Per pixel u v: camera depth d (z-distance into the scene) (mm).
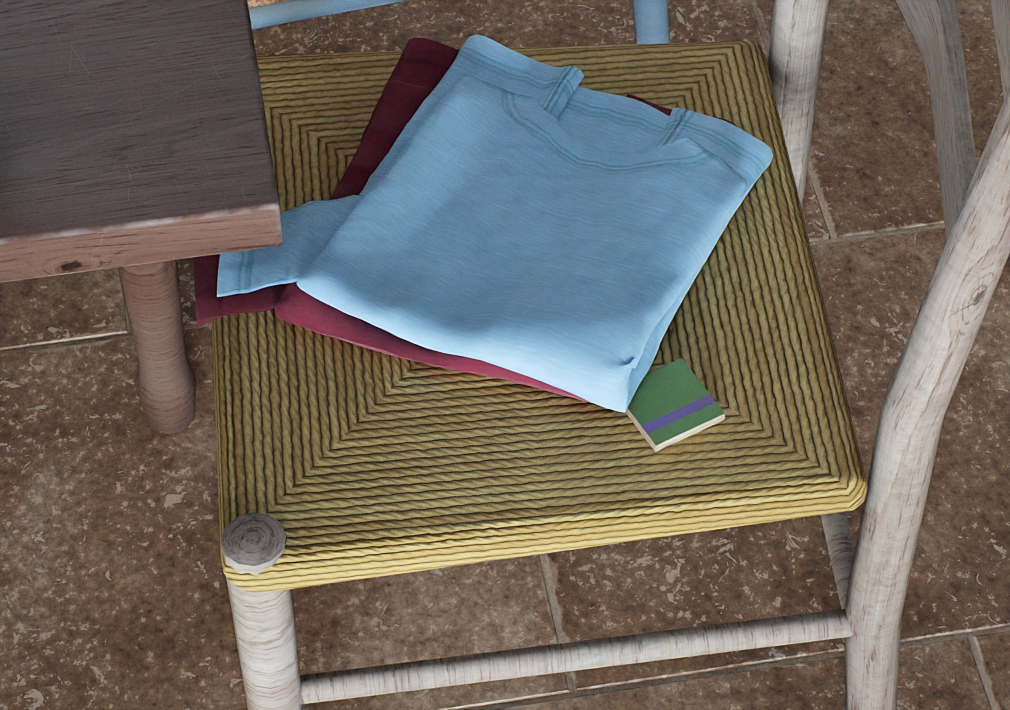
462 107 1632
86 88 1258
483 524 1455
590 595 1965
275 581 1446
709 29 2365
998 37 1329
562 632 1946
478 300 1525
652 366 1528
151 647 1937
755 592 1966
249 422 1502
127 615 1955
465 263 1548
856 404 2083
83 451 2056
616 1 2389
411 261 1553
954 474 2037
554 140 1628
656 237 1552
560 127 1635
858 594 1564
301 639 1941
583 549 1992
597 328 1490
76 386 2099
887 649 1603
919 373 1396
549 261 1544
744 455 1485
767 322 1549
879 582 1543
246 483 1474
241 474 1478
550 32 2363
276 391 1517
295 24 2372
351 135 1651
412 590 1969
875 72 2328
